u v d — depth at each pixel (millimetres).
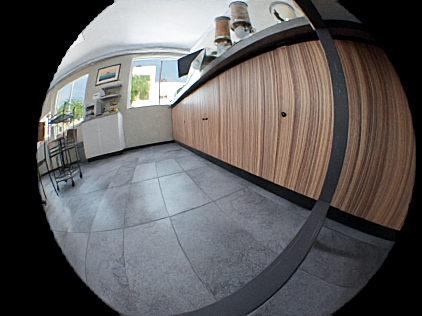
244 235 412
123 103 1853
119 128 1716
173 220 484
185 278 217
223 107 880
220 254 327
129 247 268
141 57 1716
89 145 1250
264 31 333
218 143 1033
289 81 427
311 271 183
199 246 358
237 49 507
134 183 796
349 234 239
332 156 230
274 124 559
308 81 354
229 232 432
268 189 725
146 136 2408
